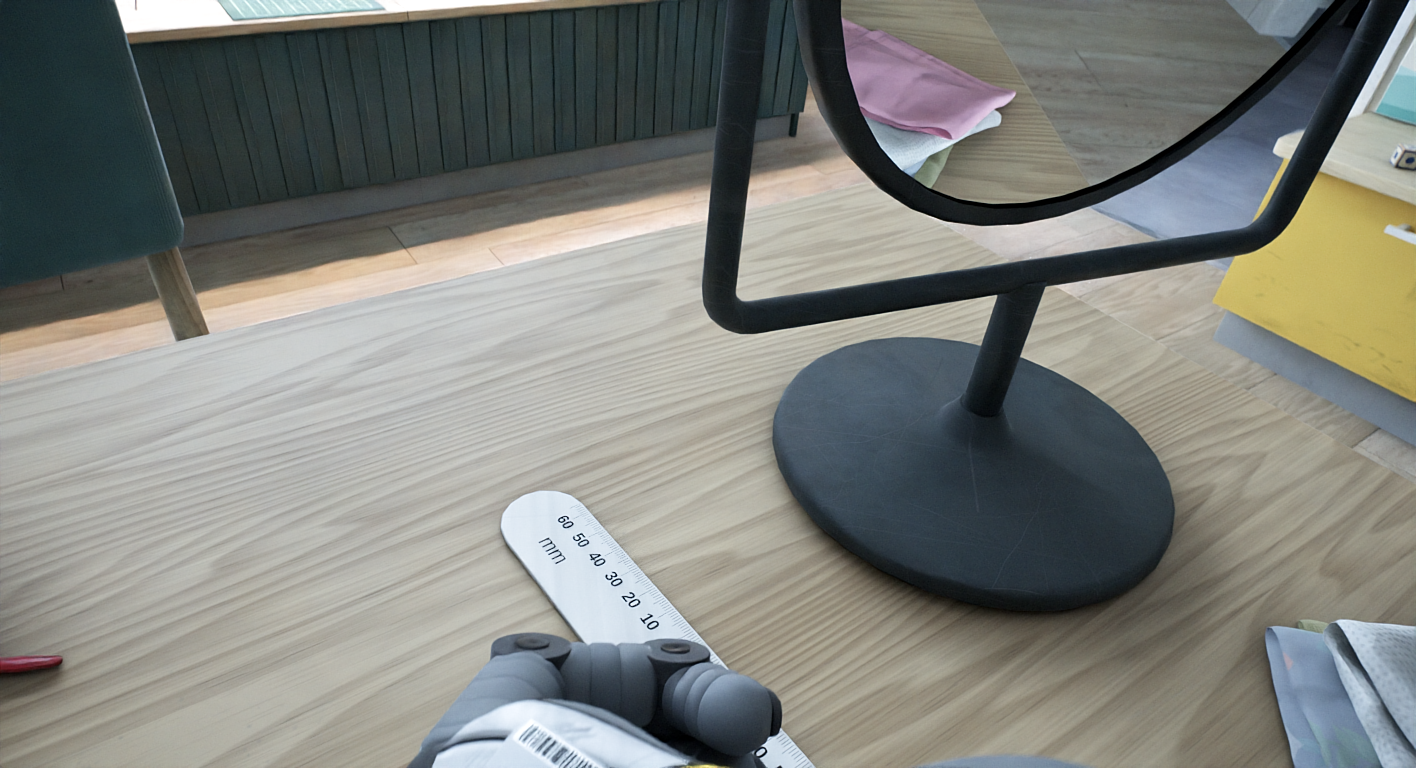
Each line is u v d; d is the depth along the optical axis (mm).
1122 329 429
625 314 408
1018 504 296
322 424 330
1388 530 323
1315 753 241
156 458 309
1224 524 320
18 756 219
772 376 376
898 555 280
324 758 224
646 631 260
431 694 241
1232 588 294
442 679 245
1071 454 320
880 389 345
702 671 159
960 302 439
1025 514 293
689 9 2245
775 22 2418
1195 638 276
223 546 279
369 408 340
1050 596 272
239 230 1948
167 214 692
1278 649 269
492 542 288
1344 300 1608
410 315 395
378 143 1982
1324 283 1627
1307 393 1743
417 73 1947
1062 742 243
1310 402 1718
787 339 400
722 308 241
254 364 357
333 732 230
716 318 244
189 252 1890
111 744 224
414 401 345
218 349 364
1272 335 1782
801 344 398
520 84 2097
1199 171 2715
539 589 274
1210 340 1885
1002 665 262
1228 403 383
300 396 343
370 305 399
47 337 1605
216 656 246
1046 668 263
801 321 255
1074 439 328
